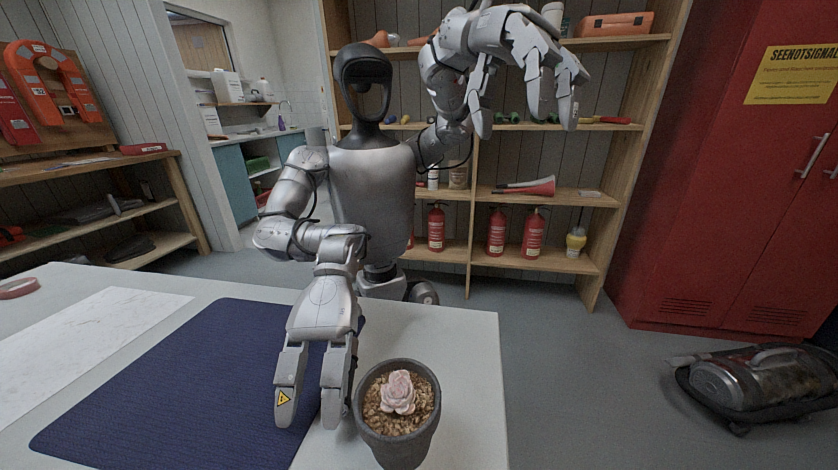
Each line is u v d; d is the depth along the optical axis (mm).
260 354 428
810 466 1001
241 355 427
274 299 554
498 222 1671
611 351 1468
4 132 1611
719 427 1123
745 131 1111
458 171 1653
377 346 444
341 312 346
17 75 1634
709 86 1154
